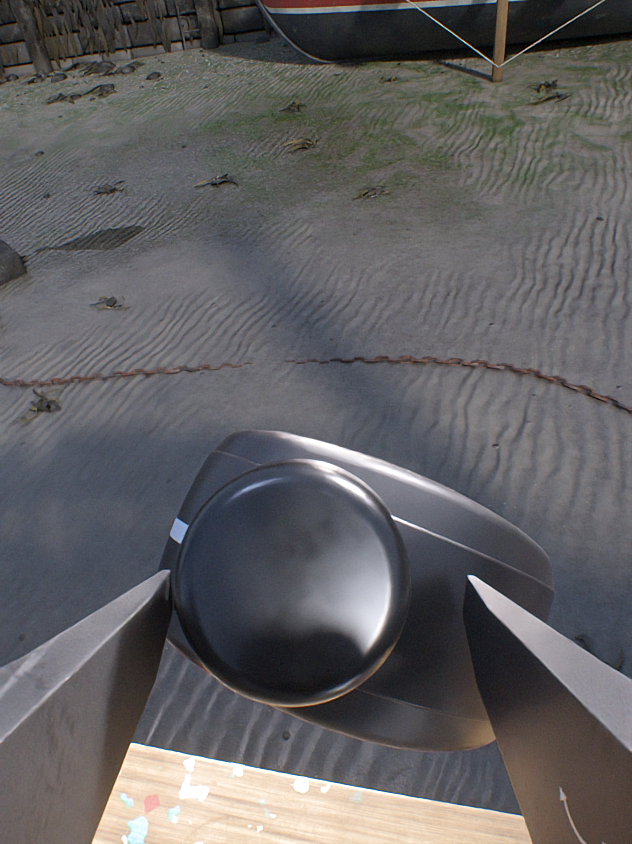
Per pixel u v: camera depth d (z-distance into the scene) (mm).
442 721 125
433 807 370
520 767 92
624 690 78
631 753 65
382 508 98
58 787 78
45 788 75
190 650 121
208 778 401
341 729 120
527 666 90
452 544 126
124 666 97
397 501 126
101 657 89
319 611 92
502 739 99
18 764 69
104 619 97
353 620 92
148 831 381
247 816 380
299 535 94
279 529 94
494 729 102
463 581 125
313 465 99
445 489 132
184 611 93
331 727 120
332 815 374
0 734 67
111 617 98
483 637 106
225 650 91
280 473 97
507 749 97
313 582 93
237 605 92
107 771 92
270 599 92
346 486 97
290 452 128
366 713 120
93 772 88
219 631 91
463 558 126
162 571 119
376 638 91
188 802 391
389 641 92
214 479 128
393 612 92
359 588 93
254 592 92
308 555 93
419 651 120
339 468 126
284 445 129
